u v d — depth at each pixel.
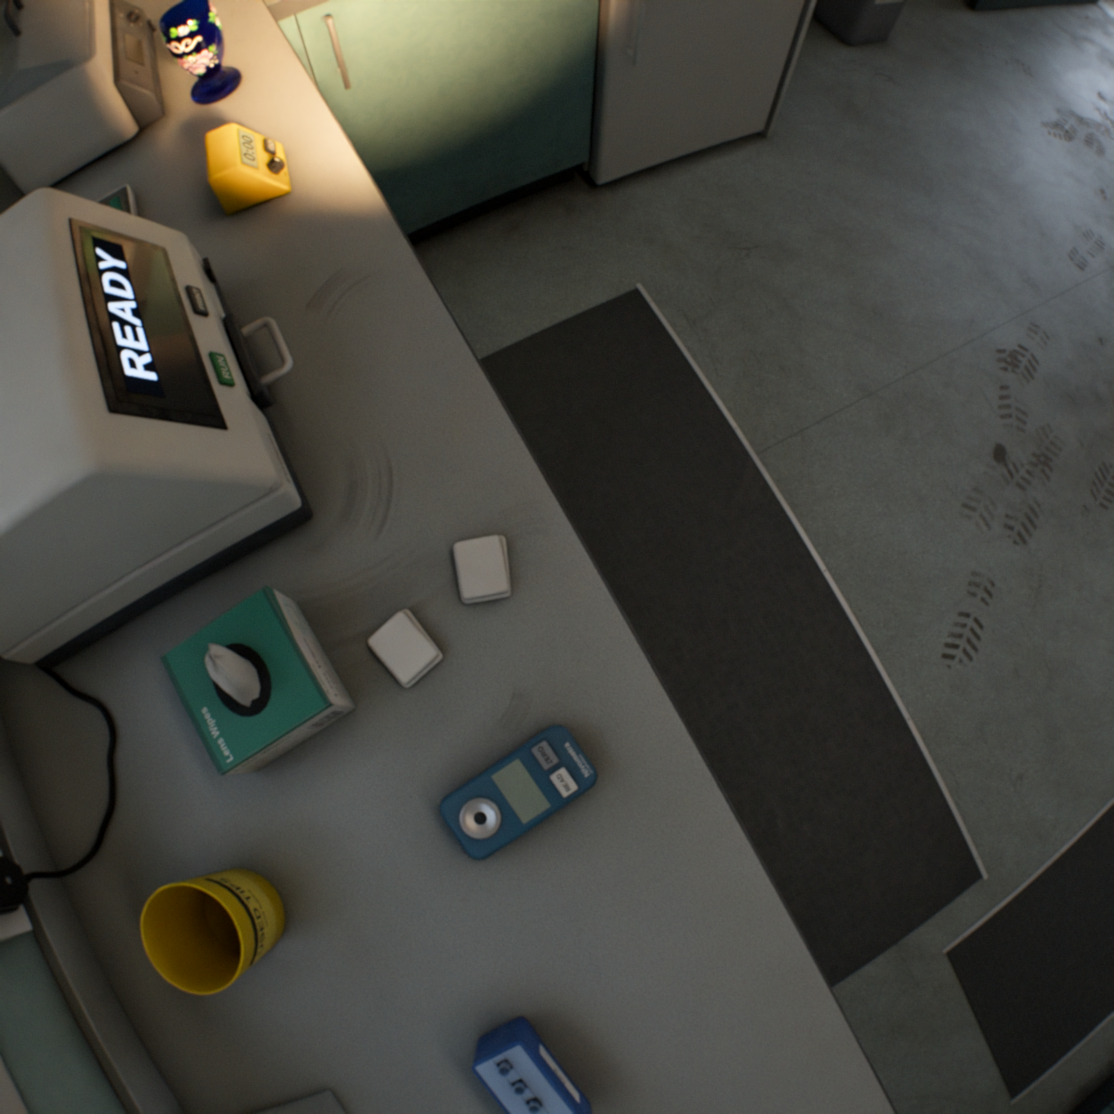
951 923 1.379
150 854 0.584
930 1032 1.315
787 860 1.422
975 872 1.403
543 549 0.653
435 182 1.506
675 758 0.610
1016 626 1.539
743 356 1.693
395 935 0.573
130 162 0.776
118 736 0.610
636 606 1.549
